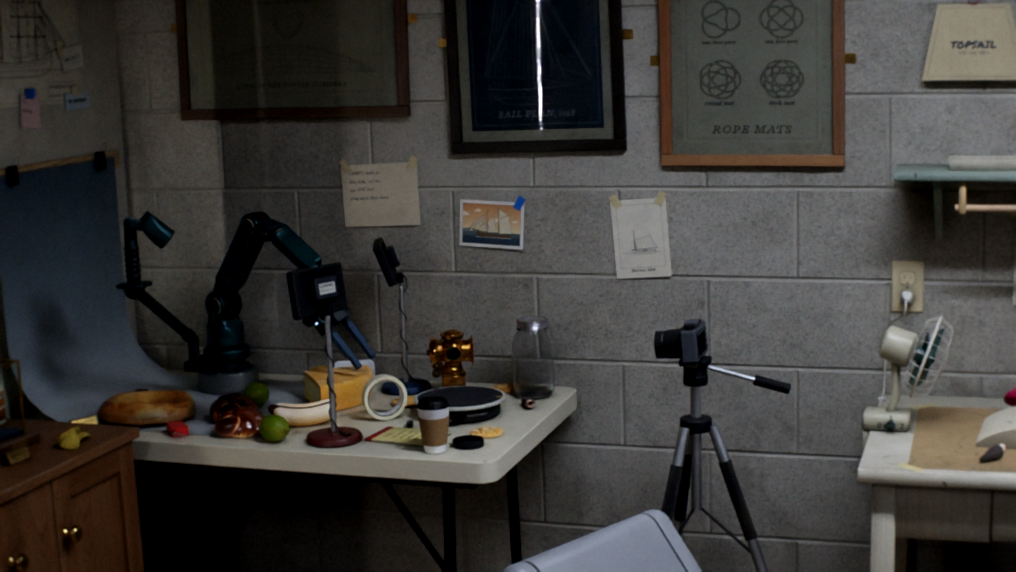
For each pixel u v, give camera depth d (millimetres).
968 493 2681
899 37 3122
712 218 3323
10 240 3297
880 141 3174
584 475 3529
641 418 3459
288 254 3407
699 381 3017
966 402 3147
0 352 3313
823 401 3314
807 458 3348
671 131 3301
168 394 3389
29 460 2819
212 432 3178
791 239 3274
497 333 3536
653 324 3410
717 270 3340
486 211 3490
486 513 3629
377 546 3742
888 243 3207
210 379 3522
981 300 3163
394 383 3499
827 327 3282
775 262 3294
